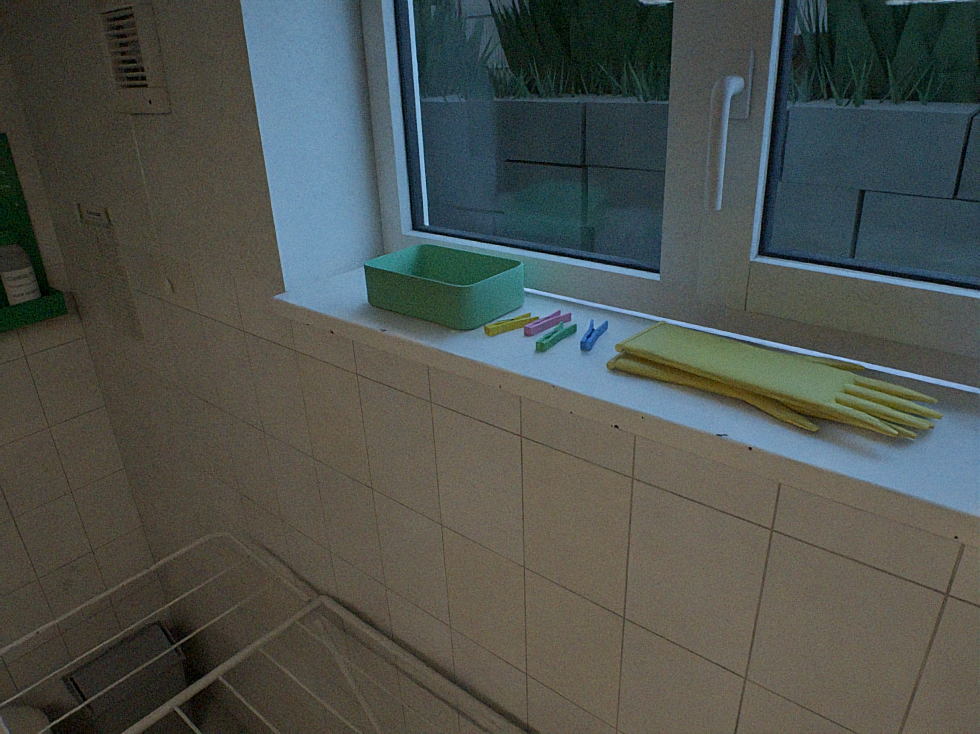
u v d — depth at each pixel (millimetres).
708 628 746
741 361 704
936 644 583
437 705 1210
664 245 849
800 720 706
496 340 847
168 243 1270
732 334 909
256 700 1894
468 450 907
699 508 700
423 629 1146
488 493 911
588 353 800
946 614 569
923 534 560
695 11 728
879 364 731
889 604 600
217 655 1985
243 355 1225
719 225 774
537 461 830
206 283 1224
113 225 1407
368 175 1132
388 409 992
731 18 689
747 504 661
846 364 695
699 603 742
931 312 663
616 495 767
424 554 1063
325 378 1073
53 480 1787
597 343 825
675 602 764
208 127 1048
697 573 730
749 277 773
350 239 1135
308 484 1232
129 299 1483
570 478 804
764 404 652
